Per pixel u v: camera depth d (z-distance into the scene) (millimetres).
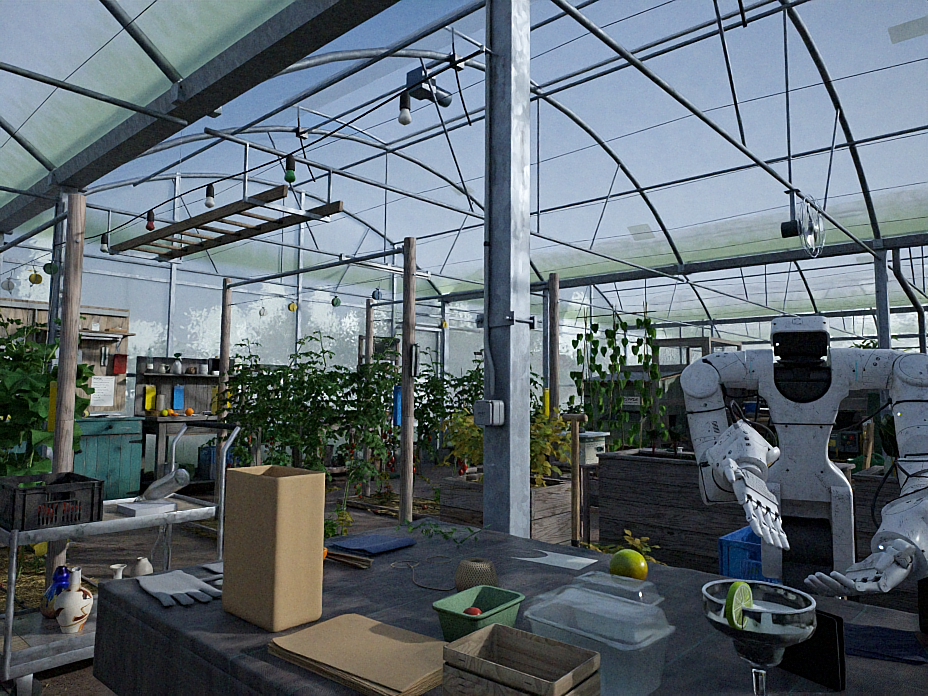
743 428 1238
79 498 2533
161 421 6385
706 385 1619
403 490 3985
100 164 4169
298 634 964
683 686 837
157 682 1053
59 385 3190
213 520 5400
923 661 909
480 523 3222
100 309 6493
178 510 2875
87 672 2637
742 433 1226
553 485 3204
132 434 6226
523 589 1243
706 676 867
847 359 1516
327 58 3921
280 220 4126
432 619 1075
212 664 942
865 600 3473
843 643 835
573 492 2962
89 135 4089
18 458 3805
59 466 3158
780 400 1571
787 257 6911
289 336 24410
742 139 3547
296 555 1044
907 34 4545
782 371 1591
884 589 900
